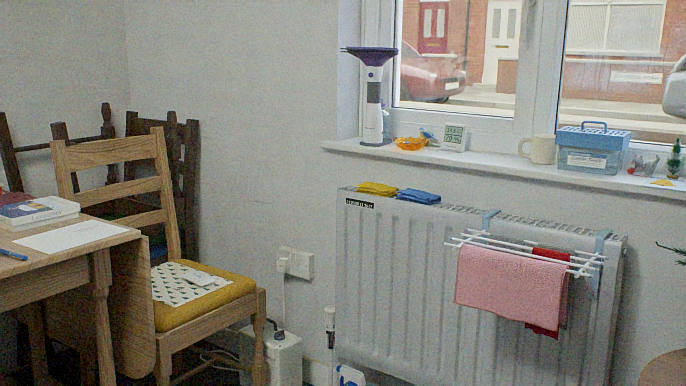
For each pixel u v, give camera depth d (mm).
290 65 2002
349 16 1907
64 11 2226
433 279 1720
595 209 1538
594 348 1496
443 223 1667
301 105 2008
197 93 2277
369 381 2066
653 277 1491
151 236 2167
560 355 1557
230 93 2181
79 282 1473
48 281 1408
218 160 2283
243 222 2272
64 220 1578
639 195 1473
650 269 1492
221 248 2370
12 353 2250
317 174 2026
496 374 1677
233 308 1865
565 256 1391
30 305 1830
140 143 2021
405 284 1778
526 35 1659
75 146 1831
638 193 1446
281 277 2215
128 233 1487
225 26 2131
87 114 2363
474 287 1419
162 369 1660
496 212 1622
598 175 1530
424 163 1790
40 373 1888
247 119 2158
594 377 1511
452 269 1679
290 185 2104
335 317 1957
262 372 2016
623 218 1504
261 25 2038
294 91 2013
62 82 2262
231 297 1856
